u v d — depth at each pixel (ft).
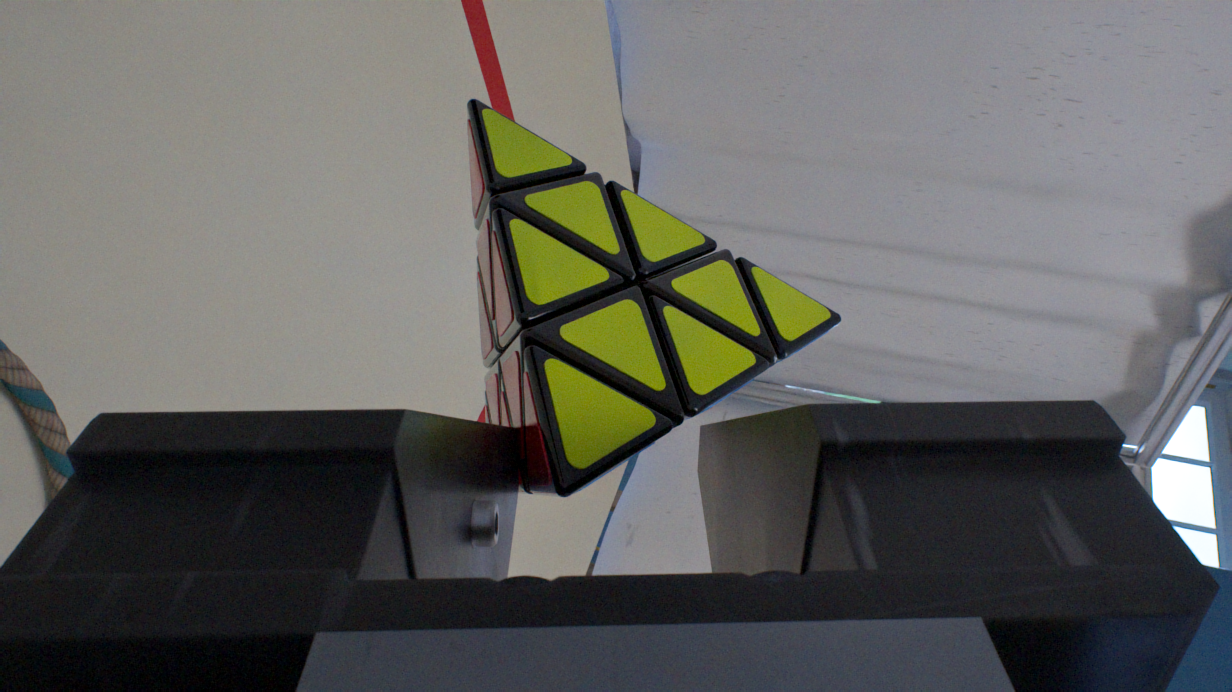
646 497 3.653
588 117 2.607
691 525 3.524
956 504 0.218
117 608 0.173
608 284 0.530
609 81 2.721
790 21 2.492
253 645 0.170
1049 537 0.209
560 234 0.540
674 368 0.512
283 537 0.206
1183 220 2.641
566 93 2.424
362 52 1.549
